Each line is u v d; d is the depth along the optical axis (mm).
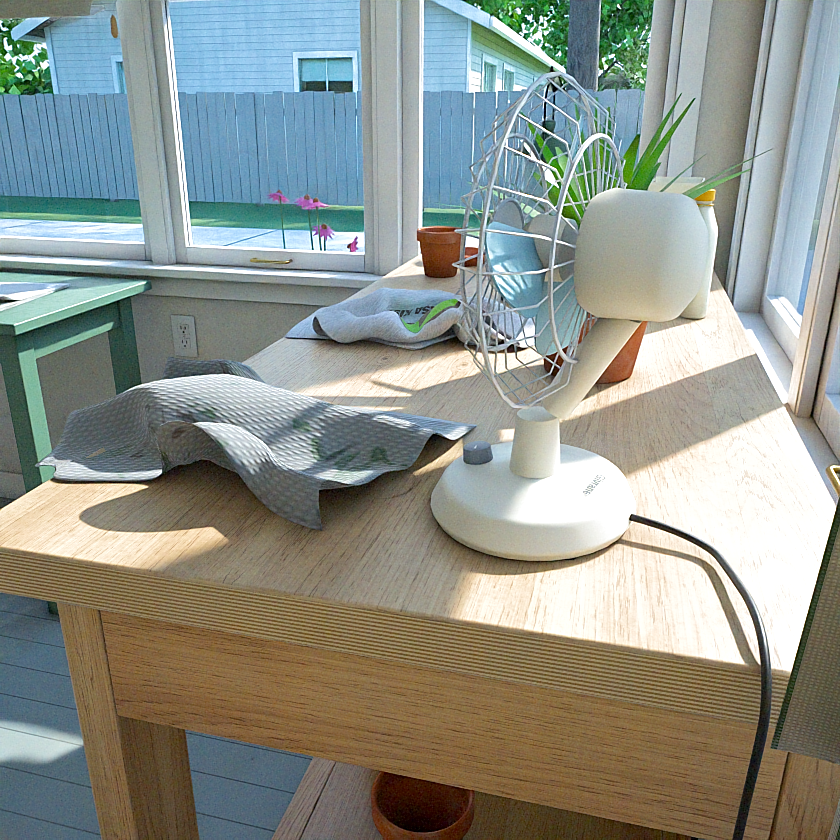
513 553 503
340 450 652
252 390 679
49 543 529
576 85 491
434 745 537
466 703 518
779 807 484
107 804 651
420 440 626
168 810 705
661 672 425
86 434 700
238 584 483
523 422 542
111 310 1968
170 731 695
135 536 538
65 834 1321
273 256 2019
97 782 645
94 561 508
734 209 1672
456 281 1400
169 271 2024
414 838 923
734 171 1647
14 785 1418
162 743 683
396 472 637
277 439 652
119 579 505
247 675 560
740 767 480
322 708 552
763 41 1434
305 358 943
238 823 1342
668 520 562
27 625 1867
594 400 803
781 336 1331
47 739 1523
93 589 514
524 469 548
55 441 2377
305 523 549
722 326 1096
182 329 2119
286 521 559
